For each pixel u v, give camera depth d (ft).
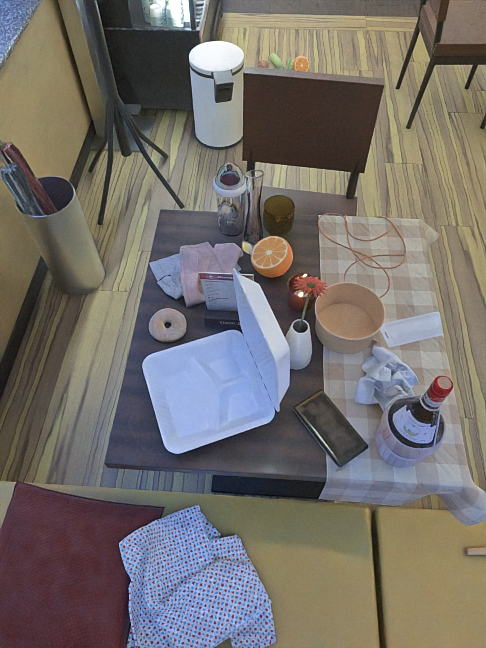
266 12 11.301
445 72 9.928
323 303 3.747
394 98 9.468
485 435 5.825
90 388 6.197
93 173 8.378
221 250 4.103
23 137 6.394
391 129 8.957
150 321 3.723
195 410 3.397
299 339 3.283
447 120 9.085
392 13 11.226
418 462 3.133
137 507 3.783
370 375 3.450
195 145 8.758
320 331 3.582
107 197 8.059
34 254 6.855
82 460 5.701
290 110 5.174
